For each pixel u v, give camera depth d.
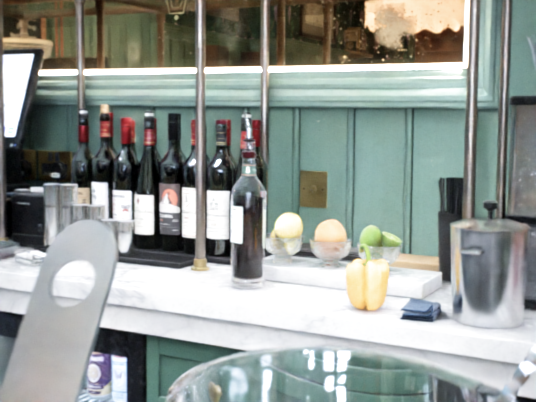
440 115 2.148
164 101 2.515
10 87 2.549
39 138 2.799
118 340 1.873
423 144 2.174
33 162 2.771
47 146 2.785
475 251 1.467
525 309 1.658
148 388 1.839
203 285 1.847
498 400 0.228
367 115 2.242
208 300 1.712
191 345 1.776
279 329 1.652
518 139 1.639
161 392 1.831
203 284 1.858
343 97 2.231
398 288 1.753
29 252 2.134
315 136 2.319
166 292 1.768
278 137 2.375
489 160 2.097
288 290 1.805
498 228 1.482
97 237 0.341
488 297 1.491
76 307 0.331
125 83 2.578
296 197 2.363
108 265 0.332
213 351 1.751
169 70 2.507
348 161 2.281
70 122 2.734
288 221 1.905
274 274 1.899
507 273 1.486
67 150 2.751
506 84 1.991
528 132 1.629
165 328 1.783
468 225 1.510
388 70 2.185
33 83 2.513
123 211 2.273
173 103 2.501
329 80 2.256
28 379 0.328
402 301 1.713
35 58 2.532
